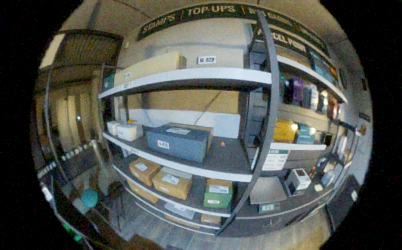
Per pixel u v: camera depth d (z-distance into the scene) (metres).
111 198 0.772
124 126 0.538
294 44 0.310
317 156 0.442
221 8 0.371
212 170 0.350
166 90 0.726
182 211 0.655
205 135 0.437
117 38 0.626
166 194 0.555
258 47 0.451
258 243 0.329
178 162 0.389
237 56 0.258
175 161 0.394
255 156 0.646
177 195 0.529
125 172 0.668
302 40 0.250
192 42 0.584
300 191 0.340
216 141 0.616
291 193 0.390
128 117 0.938
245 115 0.629
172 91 0.731
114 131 0.579
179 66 0.365
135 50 0.731
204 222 0.578
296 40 0.279
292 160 0.562
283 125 0.412
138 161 0.713
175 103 0.749
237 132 0.672
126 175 0.637
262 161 0.288
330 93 0.249
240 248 0.343
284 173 0.602
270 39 0.175
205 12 0.423
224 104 0.651
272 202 0.375
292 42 0.311
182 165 0.376
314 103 0.304
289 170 0.582
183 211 0.657
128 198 0.998
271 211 0.331
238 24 0.436
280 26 0.284
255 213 0.361
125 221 0.546
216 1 0.344
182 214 0.623
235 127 0.668
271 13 0.235
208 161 0.407
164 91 0.750
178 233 0.645
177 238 0.560
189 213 0.640
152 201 0.722
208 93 0.662
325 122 0.360
